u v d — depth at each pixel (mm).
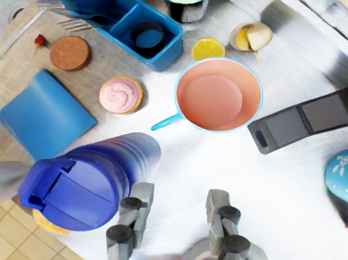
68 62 406
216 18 401
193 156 421
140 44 357
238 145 416
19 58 423
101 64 417
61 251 1426
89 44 415
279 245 425
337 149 407
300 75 401
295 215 420
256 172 417
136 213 138
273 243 426
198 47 405
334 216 416
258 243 427
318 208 417
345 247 419
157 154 366
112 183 181
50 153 428
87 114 415
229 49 404
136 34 348
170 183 426
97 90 421
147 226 434
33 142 426
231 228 135
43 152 427
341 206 414
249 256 380
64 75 421
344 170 357
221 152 418
